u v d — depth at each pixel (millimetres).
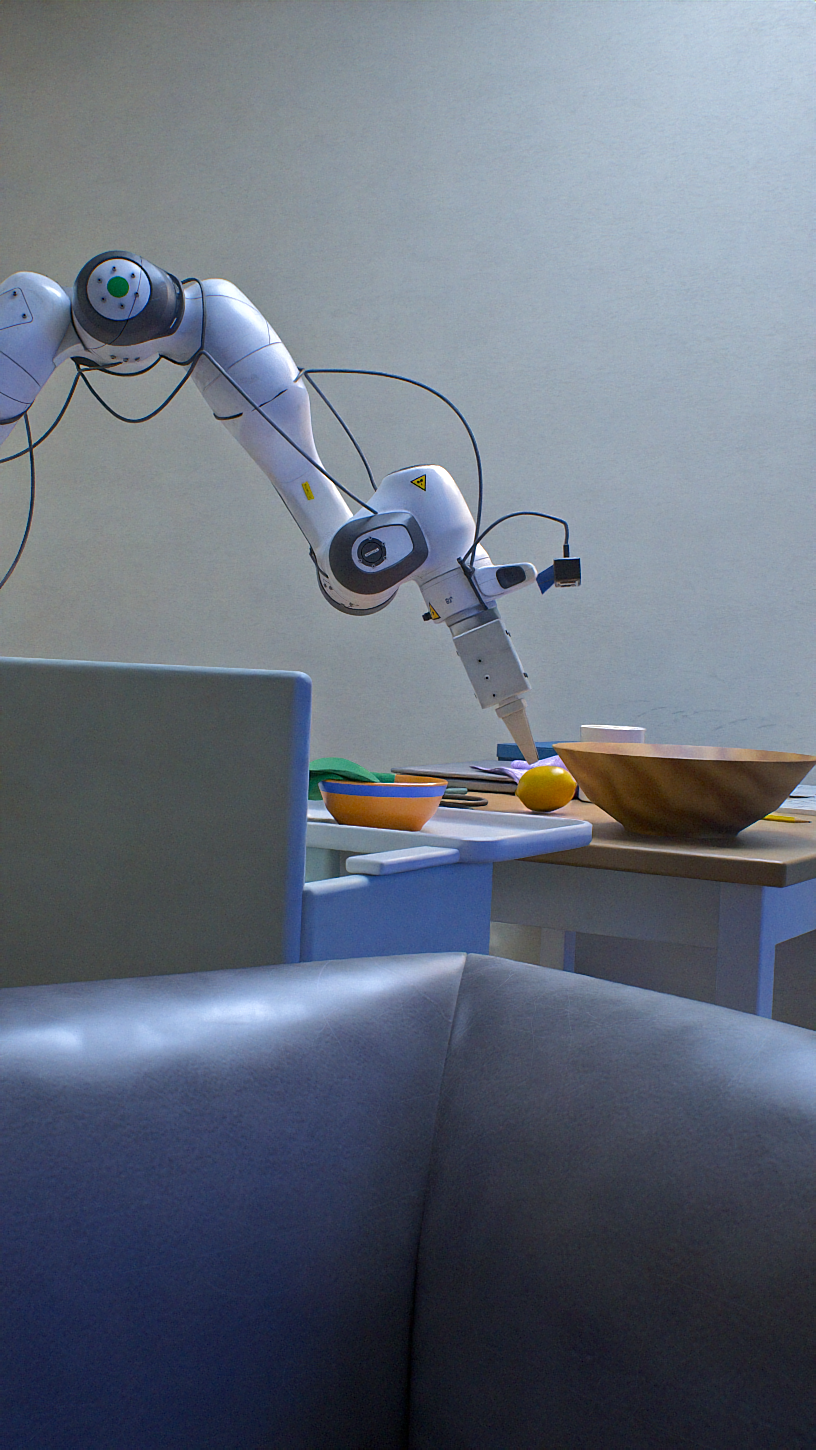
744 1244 821
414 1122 1021
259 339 2016
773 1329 791
